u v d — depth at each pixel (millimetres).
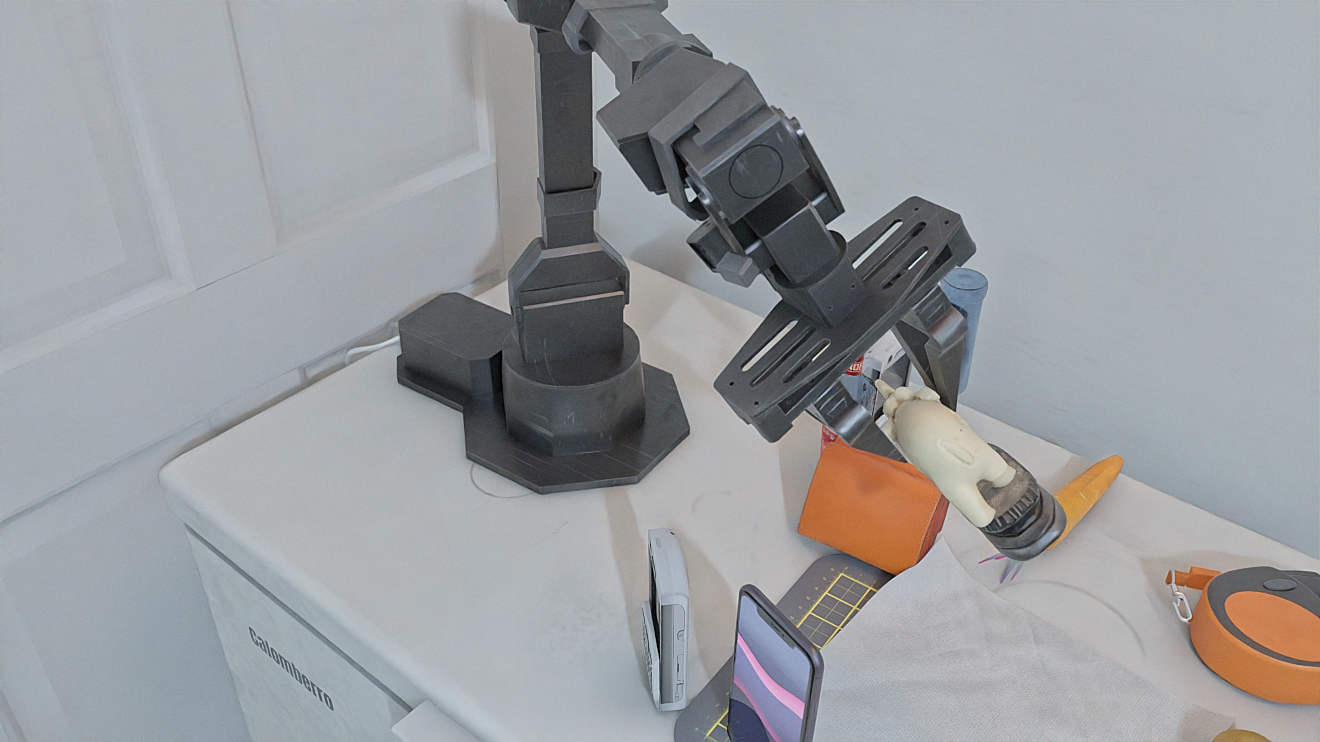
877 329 584
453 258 1370
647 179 578
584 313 982
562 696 809
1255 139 899
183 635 1286
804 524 919
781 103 1184
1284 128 882
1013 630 857
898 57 1072
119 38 967
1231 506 1055
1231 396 1007
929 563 881
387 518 957
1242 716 800
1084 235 1030
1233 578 843
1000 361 1150
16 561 1089
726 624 865
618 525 952
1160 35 911
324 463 1014
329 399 1091
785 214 542
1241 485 1039
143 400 1121
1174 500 984
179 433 1183
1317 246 905
